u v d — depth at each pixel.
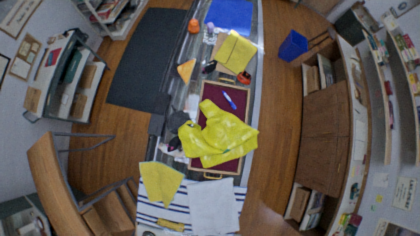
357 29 1.636
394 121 0.447
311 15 2.216
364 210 0.529
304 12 2.194
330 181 0.905
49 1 0.472
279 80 1.772
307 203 1.196
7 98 0.352
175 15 1.823
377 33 0.570
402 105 0.381
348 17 1.686
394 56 0.417
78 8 0.933
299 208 1.237
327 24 2.259
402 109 0.381
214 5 0.768
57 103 0.984
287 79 1.790
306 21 2.127
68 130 1.355
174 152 0.529
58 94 1.000
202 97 0.646
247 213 1.441
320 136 1.222
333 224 0.623
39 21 0.481
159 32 1.745
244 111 0.651
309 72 1.647
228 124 0.546
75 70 1.043
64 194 0.457
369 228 0.360
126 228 0.885
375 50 0.575
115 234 1.215
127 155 1.451
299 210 1.222
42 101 0.638
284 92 1.748
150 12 1.809
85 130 1.438
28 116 0.650
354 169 0.719
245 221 1.419
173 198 0.559
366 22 1.489
